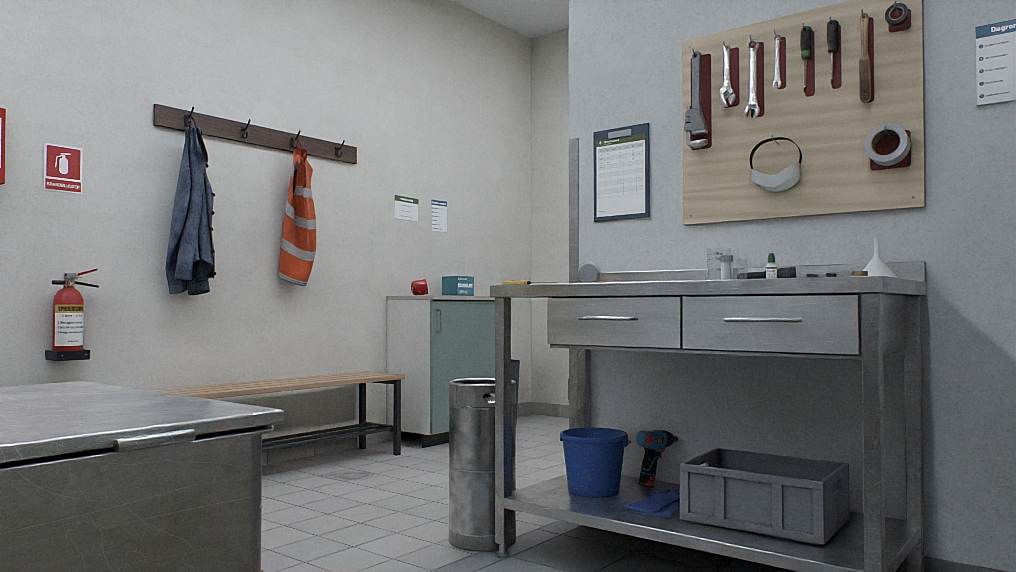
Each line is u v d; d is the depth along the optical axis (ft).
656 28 8.959
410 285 15.554
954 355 6.966
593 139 9.446
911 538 6.592
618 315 7.131
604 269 9.357
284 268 12.854
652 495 7.865
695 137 8.543
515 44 18.505
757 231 8.150
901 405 7.238
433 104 16.172
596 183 9.406
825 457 7.669
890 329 6.532
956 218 6.975
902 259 7.253
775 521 6.544
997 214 6.773
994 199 6.790
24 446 1.943
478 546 8.191
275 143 12.954
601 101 9.426
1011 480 6.674
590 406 9.357
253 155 12.689
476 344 15.195
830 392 7.649
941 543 7.007
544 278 18.630
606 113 9.377
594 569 7.644
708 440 8.463
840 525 6.785
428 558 7.983
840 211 7.549
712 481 6.918
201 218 11.397
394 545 8.421
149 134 11.295
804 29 7.648
